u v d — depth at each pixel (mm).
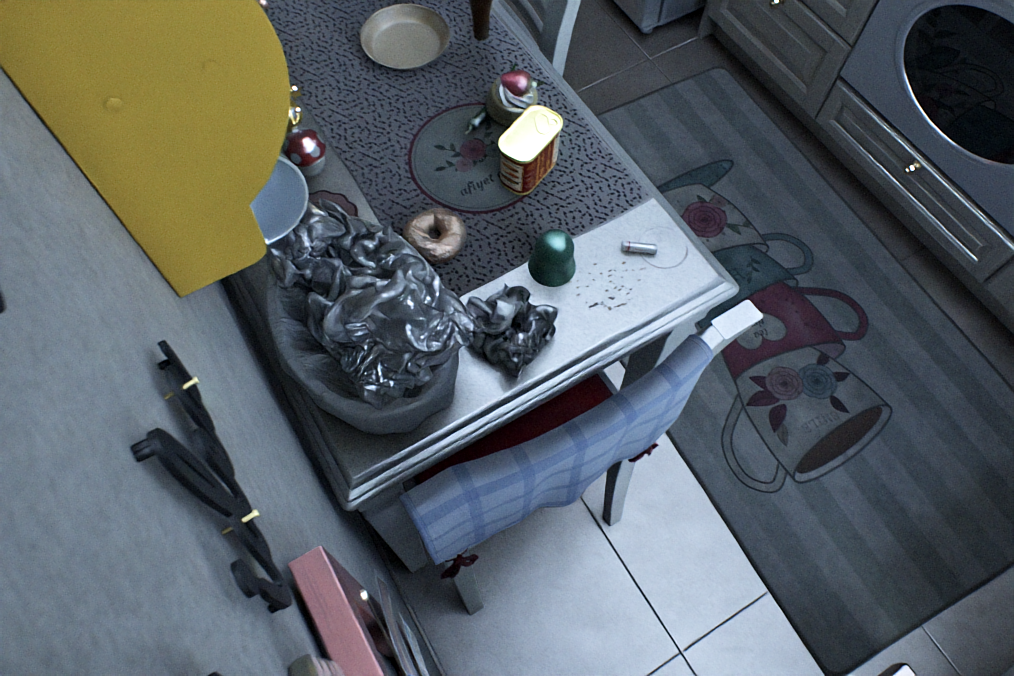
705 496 1662
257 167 488
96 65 376
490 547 1606
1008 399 1771
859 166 2037
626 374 1386
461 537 833
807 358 1813
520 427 1212
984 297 1877
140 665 168
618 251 1061
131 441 250
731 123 2146
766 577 1581
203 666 207
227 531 307
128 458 237
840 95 1900
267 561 314
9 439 163
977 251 1762
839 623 1542
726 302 1880
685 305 1034
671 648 1520
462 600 1476
